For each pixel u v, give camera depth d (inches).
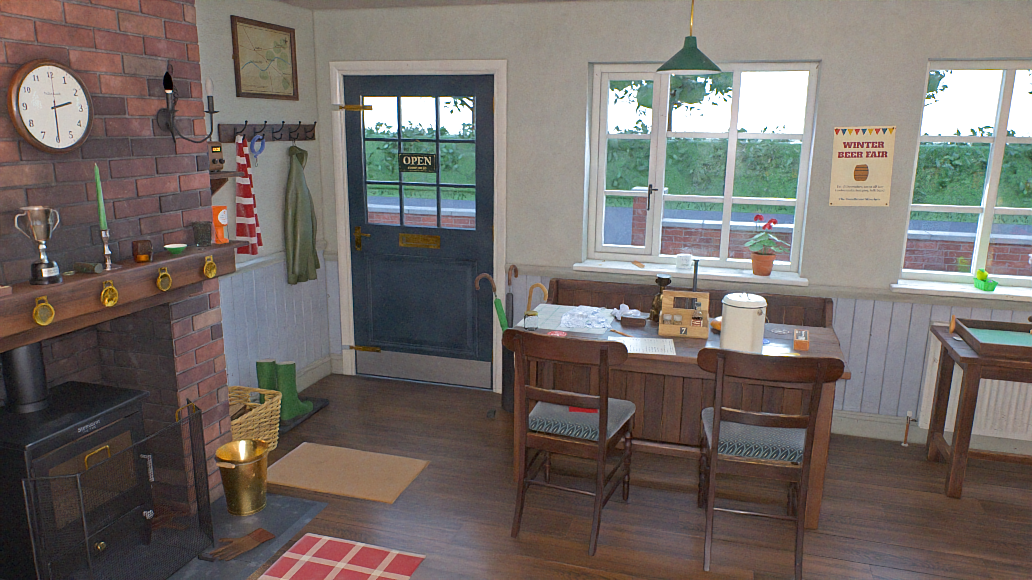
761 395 148.12
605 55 161.36
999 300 148.86
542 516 127.83
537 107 168.17
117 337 121.52
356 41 177.30
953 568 114.26
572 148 167.91
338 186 186.34
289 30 168.94
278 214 171.79
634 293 168.56
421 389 188.01
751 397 148.79
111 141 103.41
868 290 155.68
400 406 176.56
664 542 120.34
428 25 171.32
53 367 114.82
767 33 151.17
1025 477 144.59
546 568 112.86
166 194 114.47
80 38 97.28
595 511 117.44
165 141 113.14
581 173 168.57
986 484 141.52
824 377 103.90
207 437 127.72
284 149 172.11
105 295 96.24
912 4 142.75
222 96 150.22
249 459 123.22
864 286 156.41
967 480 143.03
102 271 98.72
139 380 122.21
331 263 192.76
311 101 181.36
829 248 156.77
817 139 152.81
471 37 169.03
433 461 148.07
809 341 132.24
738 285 163.03
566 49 163.48
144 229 110.37
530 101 168.33
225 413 131.87
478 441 157.68
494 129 171.76
